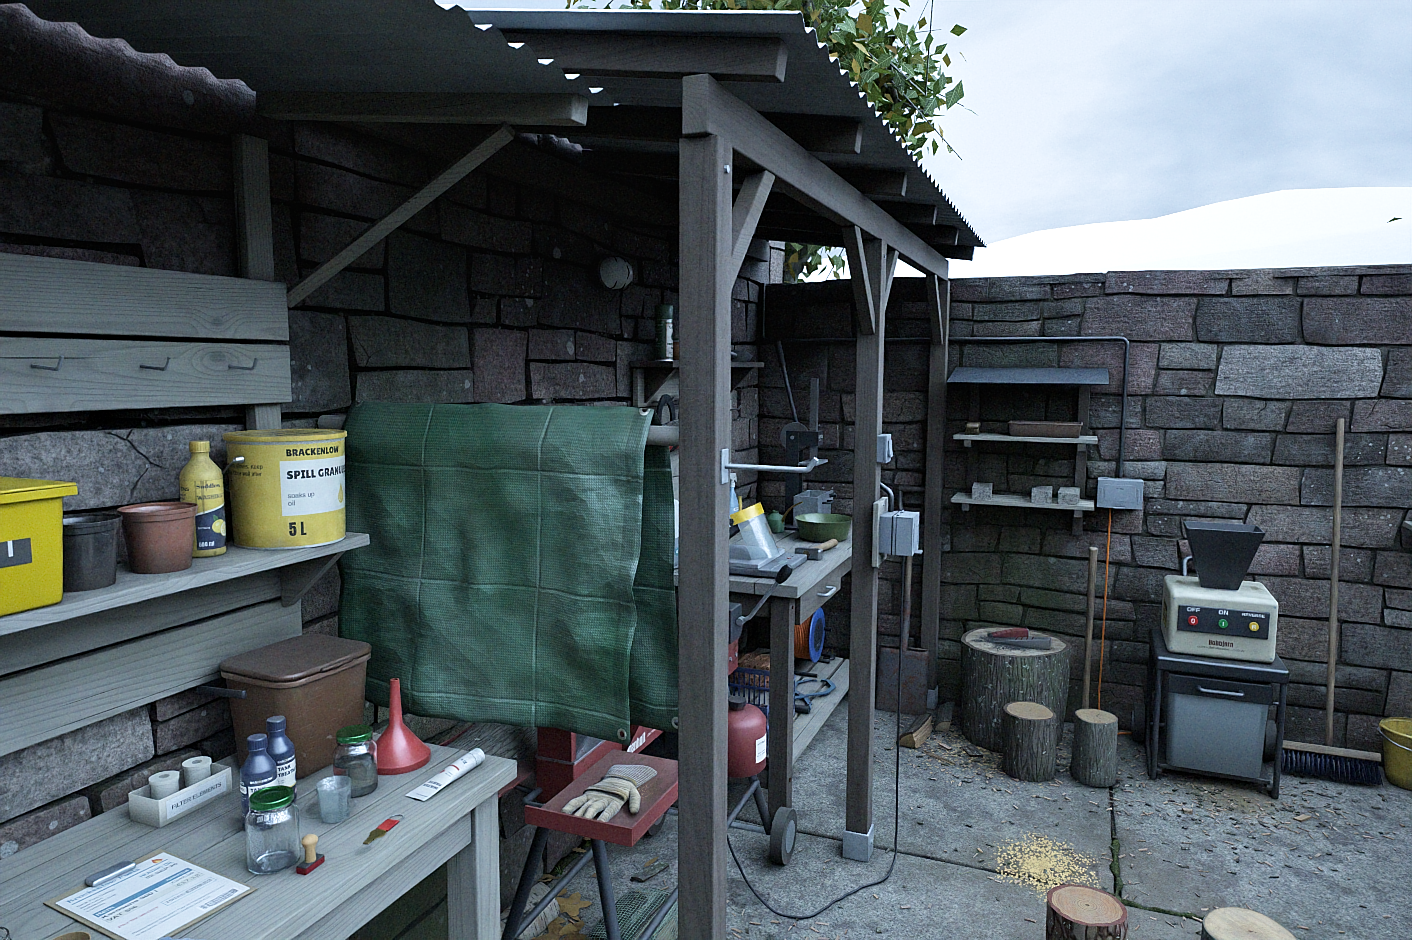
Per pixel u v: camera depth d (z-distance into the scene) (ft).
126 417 5.145
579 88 4.882
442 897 7.994
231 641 5.624
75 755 4.943
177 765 5.526
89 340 4.744
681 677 5.448
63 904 4.121
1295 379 12.244
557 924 8.652
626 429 5.449
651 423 5.564
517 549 5.811
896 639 14.640
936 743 12.893
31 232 4.637
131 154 5.099
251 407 5.798
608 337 10.454
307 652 5.627
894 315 14.136
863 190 8.414
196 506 4.828
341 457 5.561
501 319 8.383
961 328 13.761
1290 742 11.948
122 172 5.051
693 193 5.114
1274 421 12.366
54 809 4.892
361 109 5.489
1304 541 12.389
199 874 4.362
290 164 6.077
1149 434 12.981
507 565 5.857
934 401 13.702
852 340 14.317
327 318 6.418
